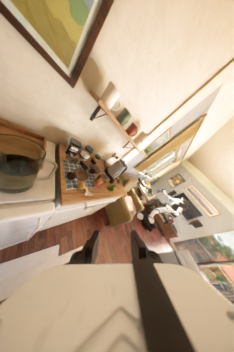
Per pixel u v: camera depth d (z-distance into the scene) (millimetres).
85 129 572
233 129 1519
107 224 1349
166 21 320
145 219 2287
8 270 516
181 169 3148
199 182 2756
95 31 272
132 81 448
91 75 367
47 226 677
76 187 443
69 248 830
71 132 549
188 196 2882
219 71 599
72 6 229
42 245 703
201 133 1508
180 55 432
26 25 225
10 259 550
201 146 2286
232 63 568
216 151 1993
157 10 292
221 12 355
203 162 2491
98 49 315
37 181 333
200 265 2437
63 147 561
